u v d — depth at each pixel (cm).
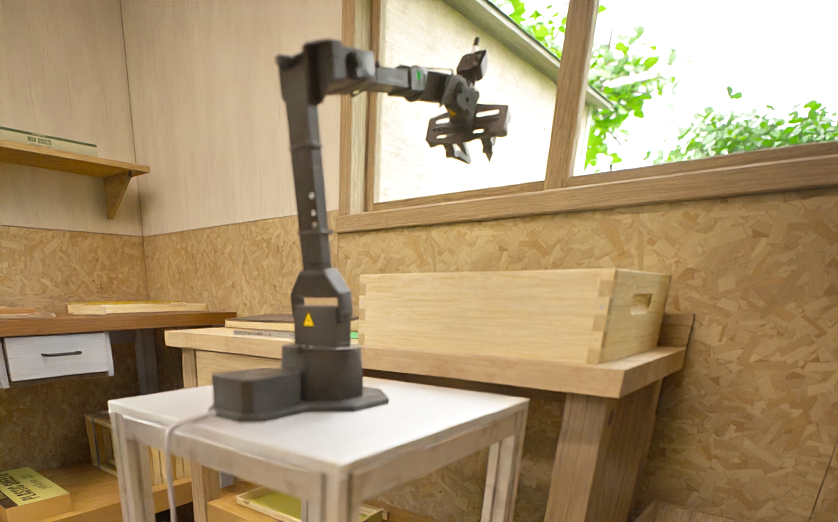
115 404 82.9
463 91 87.4
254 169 190.0
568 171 130.0
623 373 82.4
